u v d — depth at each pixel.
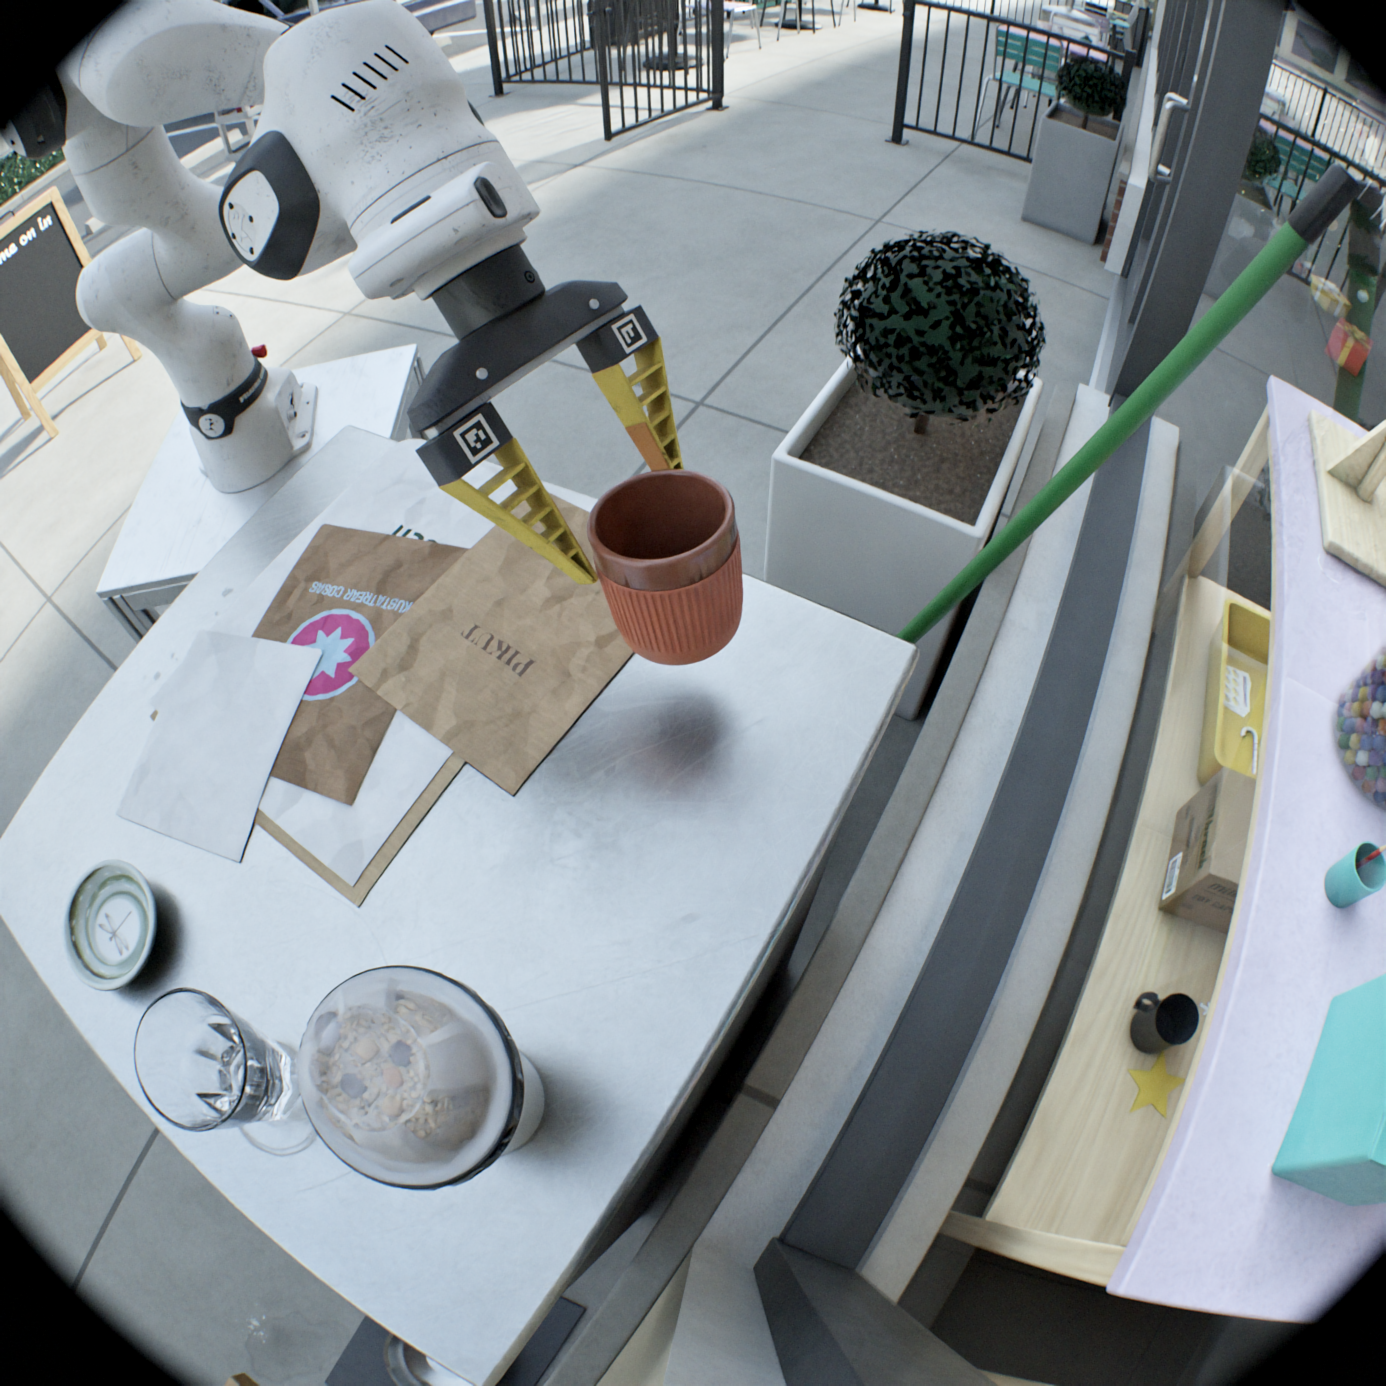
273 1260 0.990
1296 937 0.611
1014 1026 0.873
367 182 0.296
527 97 4.207
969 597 1.805
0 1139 0.993
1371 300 3.149
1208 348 0.492
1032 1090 1.206
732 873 0.460
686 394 2.213
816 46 5.111
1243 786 1.089
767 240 2.776
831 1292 0.478
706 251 2.721
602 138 3.559
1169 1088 0.990
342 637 0.550
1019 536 0.750
